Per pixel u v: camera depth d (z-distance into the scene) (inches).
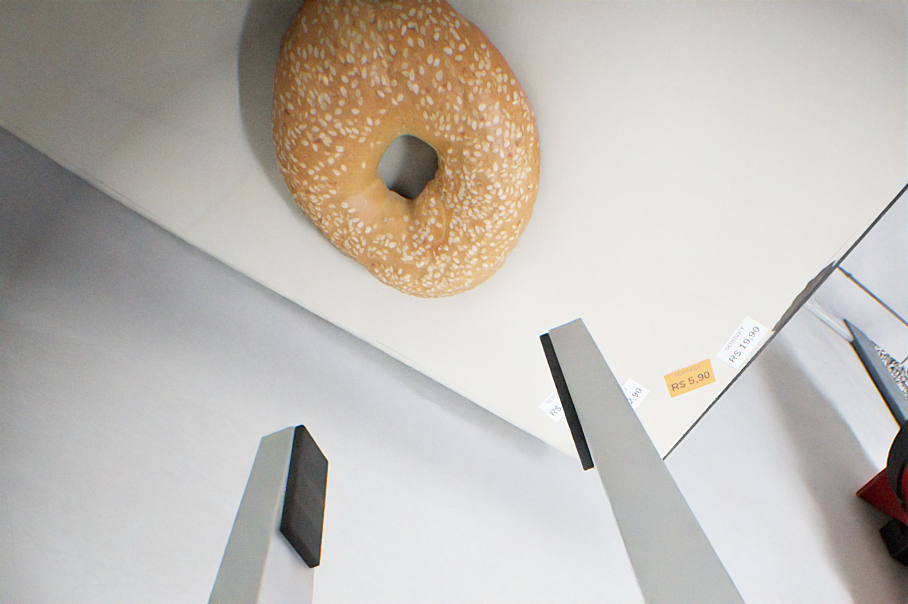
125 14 9.70
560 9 9.52
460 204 10.12
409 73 9.02
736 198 11.10
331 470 12.57
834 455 30.57
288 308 14.64
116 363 11.25
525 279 11.85
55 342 10.85
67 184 13.09
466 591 12.70
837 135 10.58
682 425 13.86
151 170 10.68
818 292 48.28
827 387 36.97
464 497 14.28
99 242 12.65
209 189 10.82
